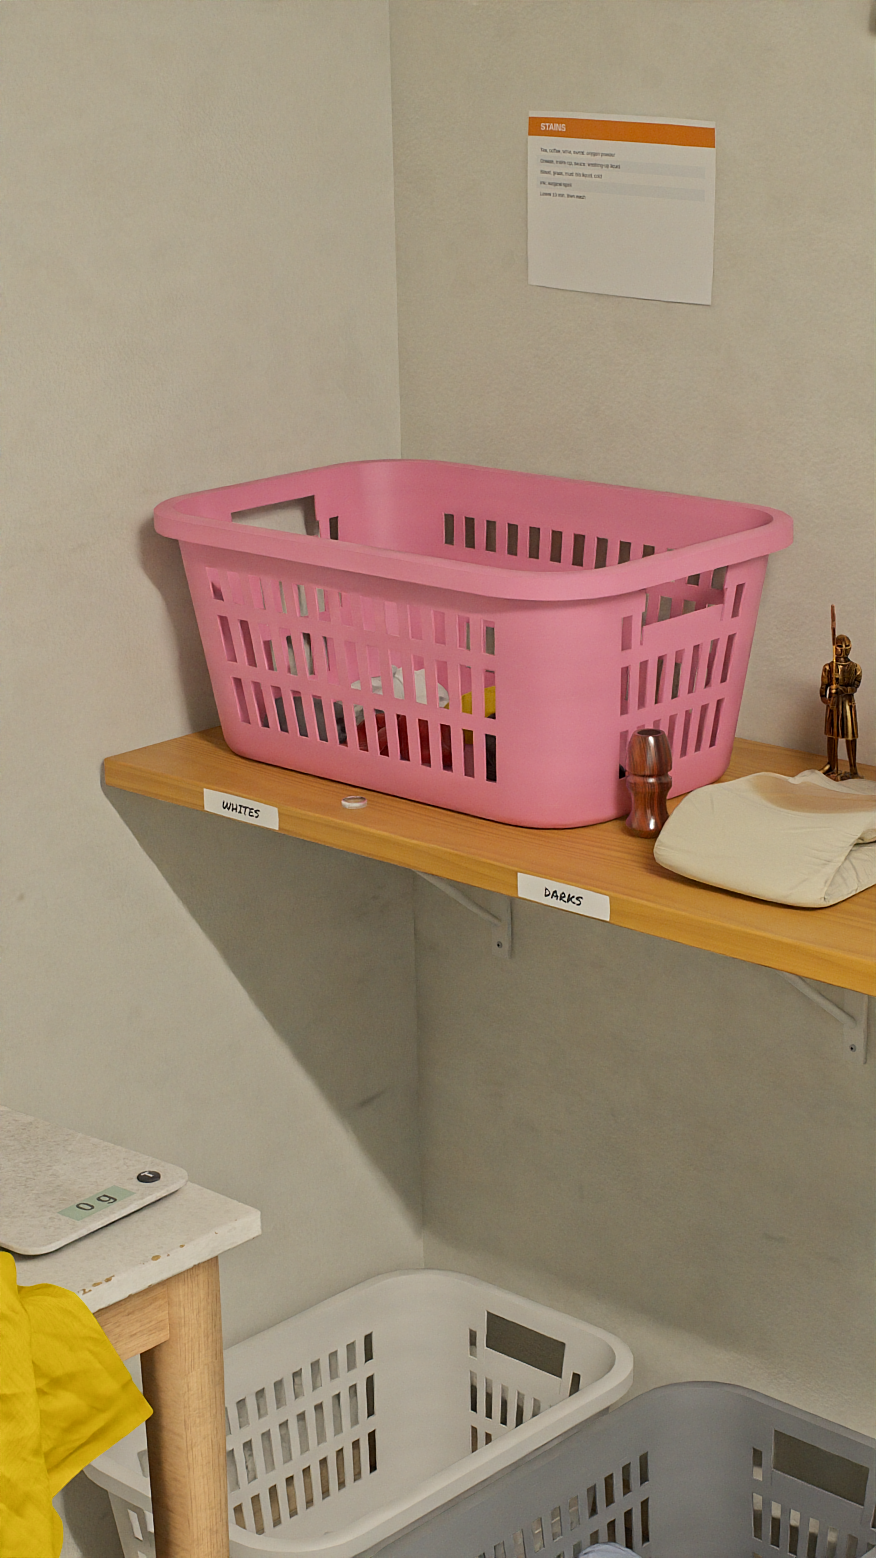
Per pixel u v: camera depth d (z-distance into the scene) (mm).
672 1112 2860
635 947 2844
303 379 2795
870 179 2444
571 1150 2975
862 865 2240
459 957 3028
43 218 2520
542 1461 2684
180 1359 2085
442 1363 3081
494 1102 3041
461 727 2415
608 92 2623
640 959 2843
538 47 2669
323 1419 3103
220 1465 2140
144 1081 2806
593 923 2878
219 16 2630
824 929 2151
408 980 3076
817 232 2495
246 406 2744
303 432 2808
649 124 2595
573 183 2674
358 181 2802
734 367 2592
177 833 2779
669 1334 2935
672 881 2271
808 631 2602
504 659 2349
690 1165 2859
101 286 2583
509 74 2701
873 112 2427
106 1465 2696
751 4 2489
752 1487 2804
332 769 2556
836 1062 2695
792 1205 2775
